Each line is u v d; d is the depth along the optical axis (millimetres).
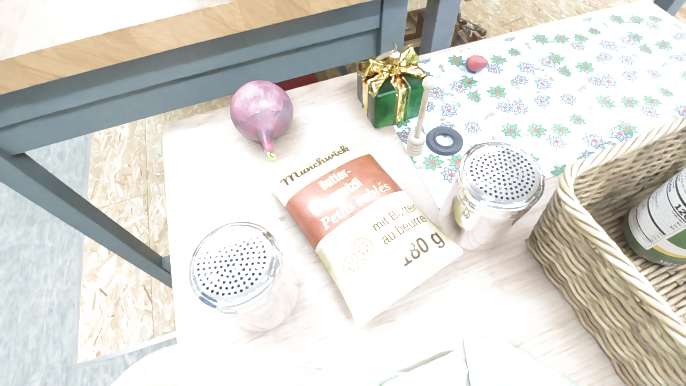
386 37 528
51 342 1039
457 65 493
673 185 280
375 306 304
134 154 1410
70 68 397
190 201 399
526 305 320
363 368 301
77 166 1394
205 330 324
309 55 528
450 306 324
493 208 273
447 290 332
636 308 229
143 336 1036
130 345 1024
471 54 504
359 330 317
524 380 284
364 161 367
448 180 394
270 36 473
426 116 446
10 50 372
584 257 261
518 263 341
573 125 426
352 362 304
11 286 1140
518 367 286
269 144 384
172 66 463
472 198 280
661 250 301
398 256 313
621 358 273
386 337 313
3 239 1235
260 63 512
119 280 1132
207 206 395
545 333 307
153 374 572
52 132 493
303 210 342
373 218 324
